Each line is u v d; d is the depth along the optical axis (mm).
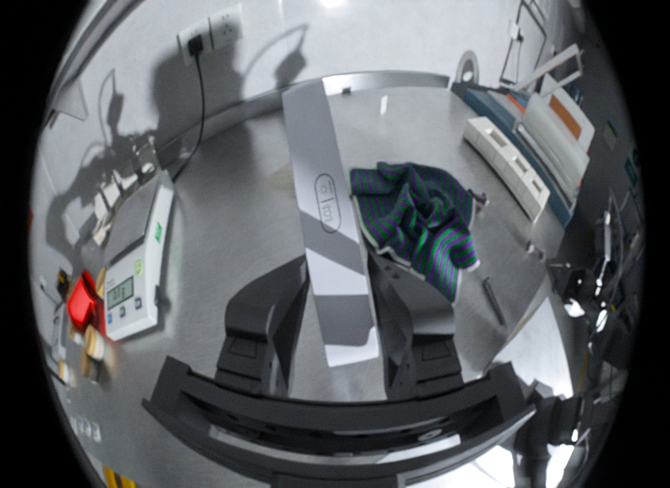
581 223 1419
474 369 225
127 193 365
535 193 339
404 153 448
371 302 283
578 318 812
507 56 674
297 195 129
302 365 242
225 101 493
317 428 51
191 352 237
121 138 334
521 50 645
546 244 325
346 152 444
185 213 370
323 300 123
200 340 248
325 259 125
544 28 483
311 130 132
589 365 532
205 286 290
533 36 556
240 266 310
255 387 59
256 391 58
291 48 479
